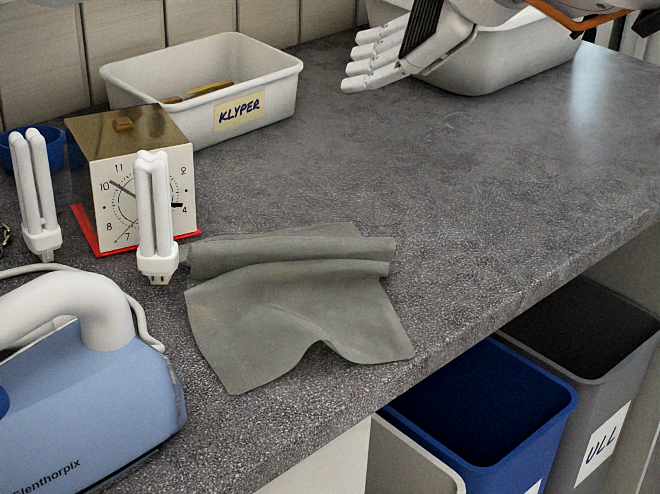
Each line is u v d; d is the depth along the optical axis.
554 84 1.246
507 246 0.896
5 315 0.549
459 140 1.089
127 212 0.838
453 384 1.471
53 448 0.579
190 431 0.667
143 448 0.630
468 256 0.878
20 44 1.028
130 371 0.615
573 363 1.603
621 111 1.180
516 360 1.349
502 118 1.146
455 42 0.778
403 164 1.031
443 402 1.504
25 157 0.770
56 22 1.048
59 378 0.599
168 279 0.819
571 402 1.270
